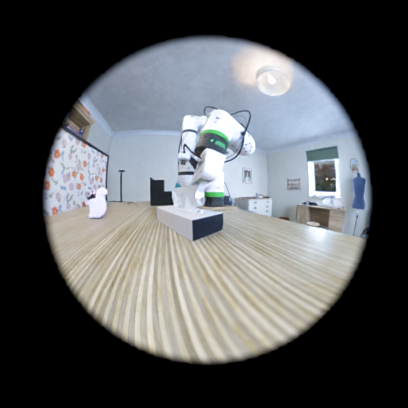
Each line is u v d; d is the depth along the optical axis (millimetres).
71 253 78
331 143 1218
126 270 109
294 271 104
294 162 2428
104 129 1284
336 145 1099
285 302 60
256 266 138
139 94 880
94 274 73
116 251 149
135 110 1209
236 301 80
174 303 76
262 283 100
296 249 159
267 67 392
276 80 617
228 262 156
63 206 295
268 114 1404
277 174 3086
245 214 522
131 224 320
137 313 51
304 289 66
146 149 2070
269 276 110
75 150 360
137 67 406
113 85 498
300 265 111
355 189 716
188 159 297
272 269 123
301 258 127
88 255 102
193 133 612
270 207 2756
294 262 124
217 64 567
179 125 1991
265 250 181
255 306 68
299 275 92
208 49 349
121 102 890
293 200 2576
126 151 1891
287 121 1429
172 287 99
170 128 2073
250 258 162
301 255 135
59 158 207
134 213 497
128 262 129
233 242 229
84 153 488
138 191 2097
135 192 2073
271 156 3226
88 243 137
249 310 65
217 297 88
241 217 463
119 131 1671
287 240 206
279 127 1723
